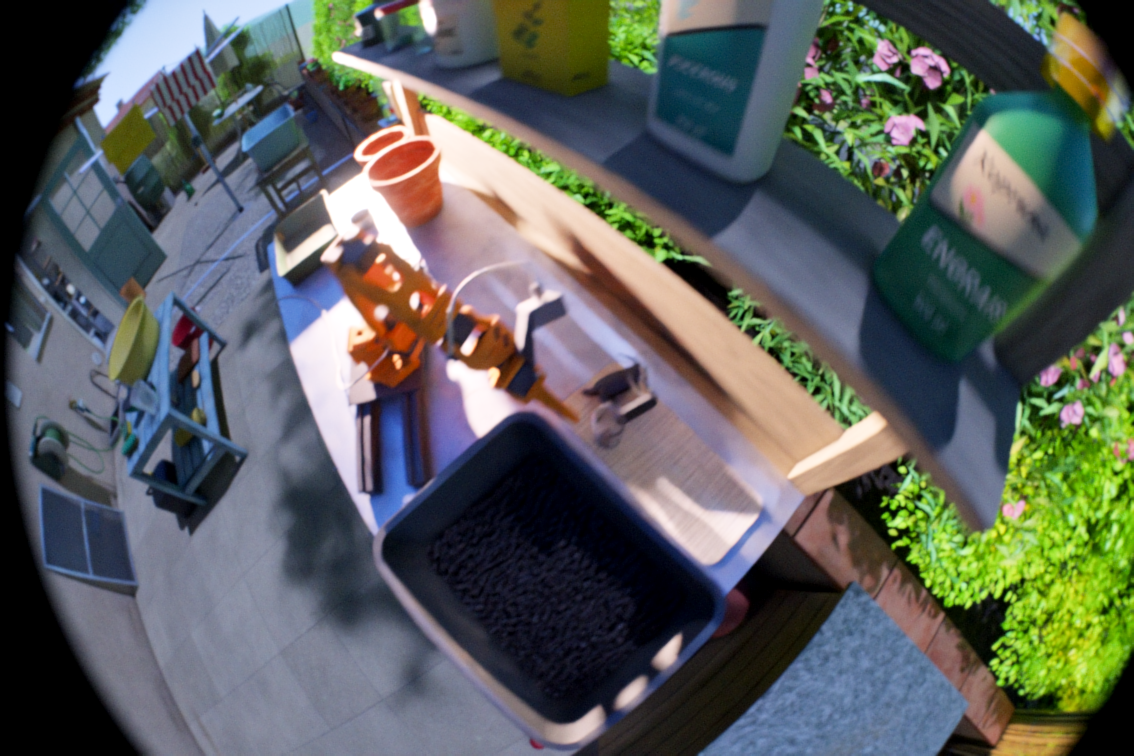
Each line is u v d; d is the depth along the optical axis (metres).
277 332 1.570
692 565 0.344
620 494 0.375
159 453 1.172
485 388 0.563
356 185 0.808
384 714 0.857
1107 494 0.263
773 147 0.199
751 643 0.818
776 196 0.214
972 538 0.727
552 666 0.370
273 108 3.510
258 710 0.689
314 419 1.374
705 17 0.137
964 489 0.131
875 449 0.334
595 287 0.652
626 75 0.298
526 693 0.317
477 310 0.624
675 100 0.196
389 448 0.514
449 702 0.927
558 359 0.587
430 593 0.359
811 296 0.178
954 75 0.309
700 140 0.206
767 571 1.107
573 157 0.230
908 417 0.149
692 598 0.379
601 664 0.373
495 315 0.620
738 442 0.536
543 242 0.698
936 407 0.152
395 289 0.345
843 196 0.224
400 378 0.517
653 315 0.593
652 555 0.404
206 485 1.159
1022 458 0.552
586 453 0.525
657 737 0.669
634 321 0.623
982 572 0.741
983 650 0.846
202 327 1.316
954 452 0.140
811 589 0.908
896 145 0.518
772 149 0.200
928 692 0.445
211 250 1.940
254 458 1.264
